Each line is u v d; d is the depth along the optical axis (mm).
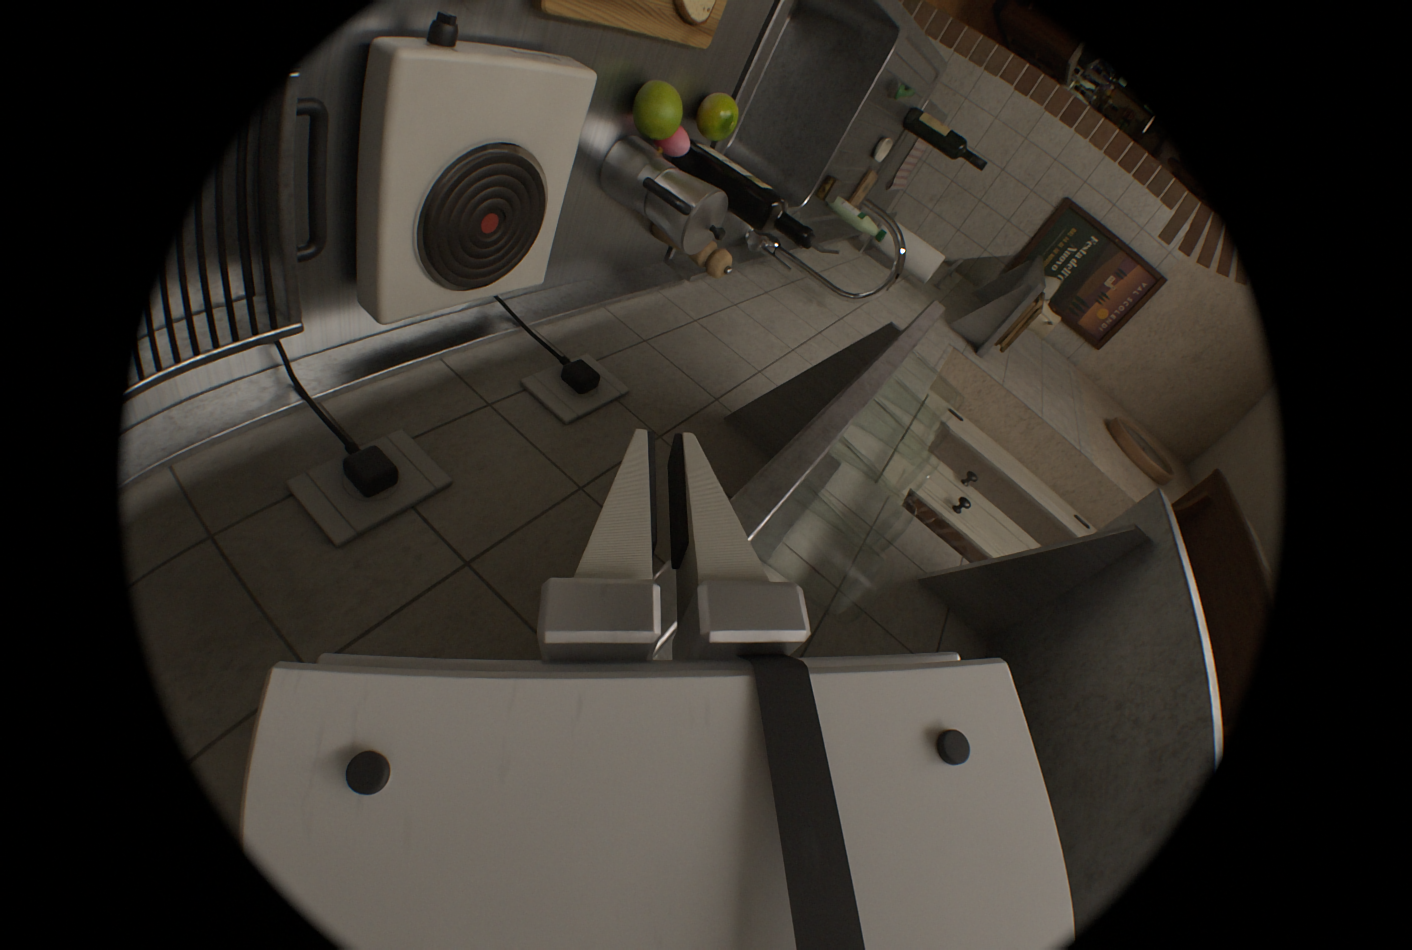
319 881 57
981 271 2180
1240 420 1824
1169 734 323
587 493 558
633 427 657
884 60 1099
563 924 61
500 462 536
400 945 55
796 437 283
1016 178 1937
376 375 526
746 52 712
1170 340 1881
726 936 64
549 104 458
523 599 452
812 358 1004
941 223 2177
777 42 1186
